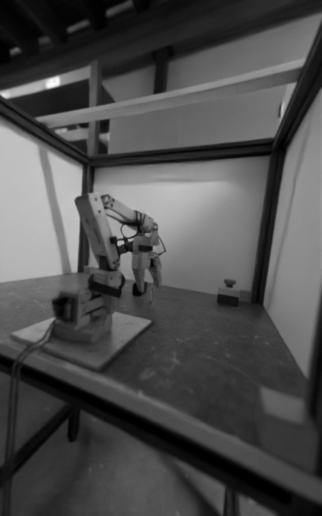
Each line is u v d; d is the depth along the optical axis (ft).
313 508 0.604
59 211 2.733
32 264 2.451
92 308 1.137
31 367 0.993
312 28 4.037
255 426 0.666
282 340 1.343
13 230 2.198
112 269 1.249
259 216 2.295
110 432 3.583
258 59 4.391
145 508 2.674
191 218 2.588
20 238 2.278
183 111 3.190
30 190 2.324
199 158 2.463
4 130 2.029
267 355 1.126
